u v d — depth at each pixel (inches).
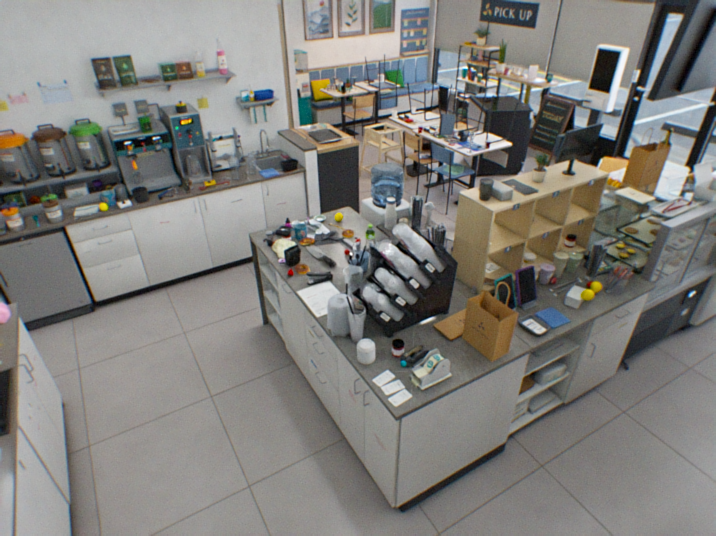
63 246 152.28
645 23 229.08
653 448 120.16
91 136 155.97
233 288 179.53
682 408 130.44
